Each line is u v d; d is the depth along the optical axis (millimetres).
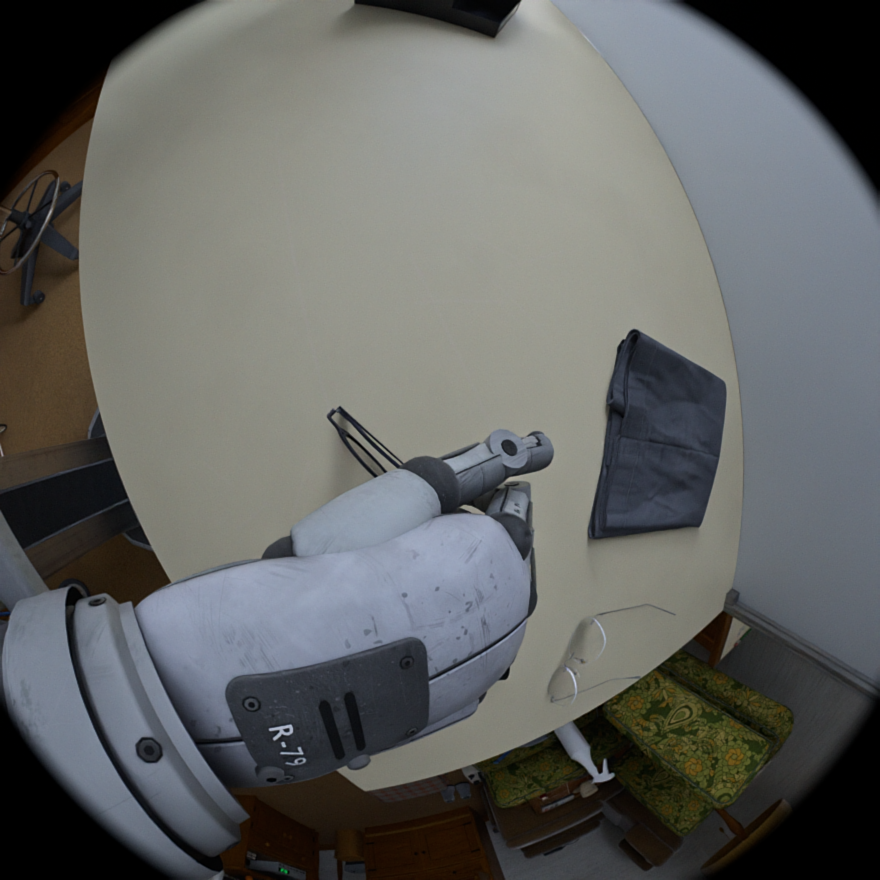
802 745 315
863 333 110
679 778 317
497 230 205
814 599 198
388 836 1302
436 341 210
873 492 125
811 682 372
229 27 102
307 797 1232
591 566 266
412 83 167
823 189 86
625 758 709
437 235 198
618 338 238
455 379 217
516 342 221
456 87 174
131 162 127
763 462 272
